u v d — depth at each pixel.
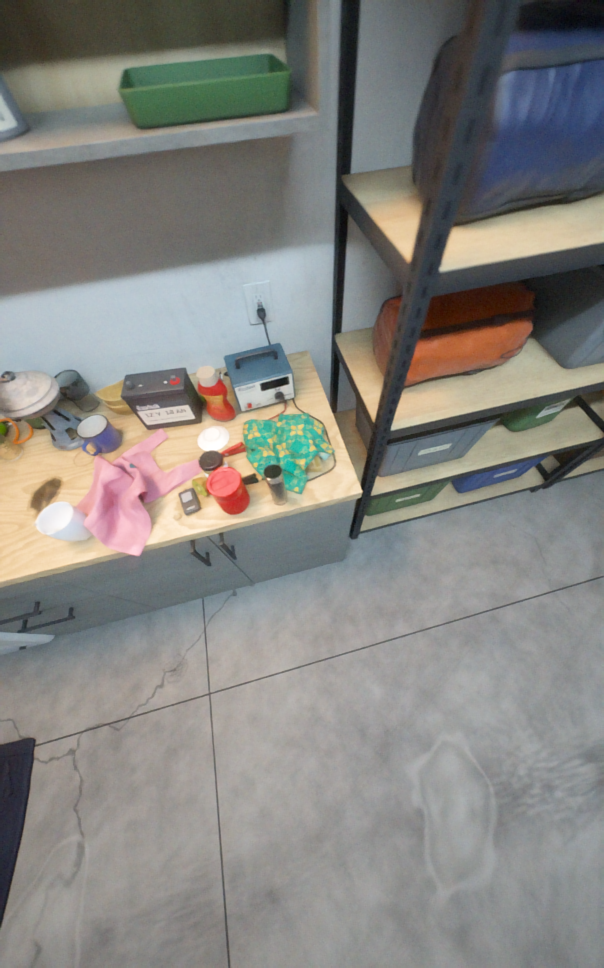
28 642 1.369
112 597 1.136
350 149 0.707
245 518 0.813
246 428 0.950
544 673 1.366
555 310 0.957
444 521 1.736
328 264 0.909
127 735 1.308
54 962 1.018
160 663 1.437
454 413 0.905
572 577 1.563
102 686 1.400
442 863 1.097
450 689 1.349
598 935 1.008
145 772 1.247
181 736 1.300
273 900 1.068
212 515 0.821
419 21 0.583
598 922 1.021
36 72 0.517
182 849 1.137
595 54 0.438
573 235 0.556
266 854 1.123
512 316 0.818
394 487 1.266
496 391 0.942
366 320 1.101
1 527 0.825
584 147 0.505
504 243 0.550
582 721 1.279
